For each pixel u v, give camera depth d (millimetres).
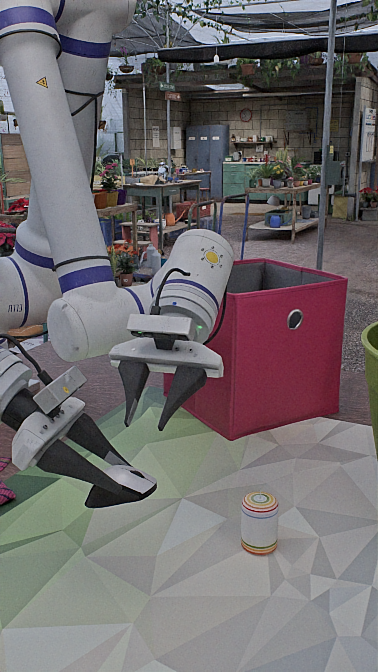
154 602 781
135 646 714
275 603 777
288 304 1172
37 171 1000
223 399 1189
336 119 13741
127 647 713
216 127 14466
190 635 729
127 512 968
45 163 993
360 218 11634
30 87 995
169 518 952
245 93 14137
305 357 1231
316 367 1251
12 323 1374
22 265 1365
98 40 1131
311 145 14103
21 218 5217
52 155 992
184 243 992
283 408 1235
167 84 10279
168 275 906
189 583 813
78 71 1148
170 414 847
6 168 6784
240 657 698
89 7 1088
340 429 1239
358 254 8013
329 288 1216
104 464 1112
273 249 8459
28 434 723
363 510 969
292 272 1379
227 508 976
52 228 997
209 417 1248
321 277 1307
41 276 1363
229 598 786
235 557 862
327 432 1226
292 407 1248
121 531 922
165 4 10031
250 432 1215
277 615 758
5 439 1212
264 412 1212
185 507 980
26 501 1001
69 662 694
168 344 887
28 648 713
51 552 877
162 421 833
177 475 1073
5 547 889
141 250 8461
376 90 11861
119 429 1246
